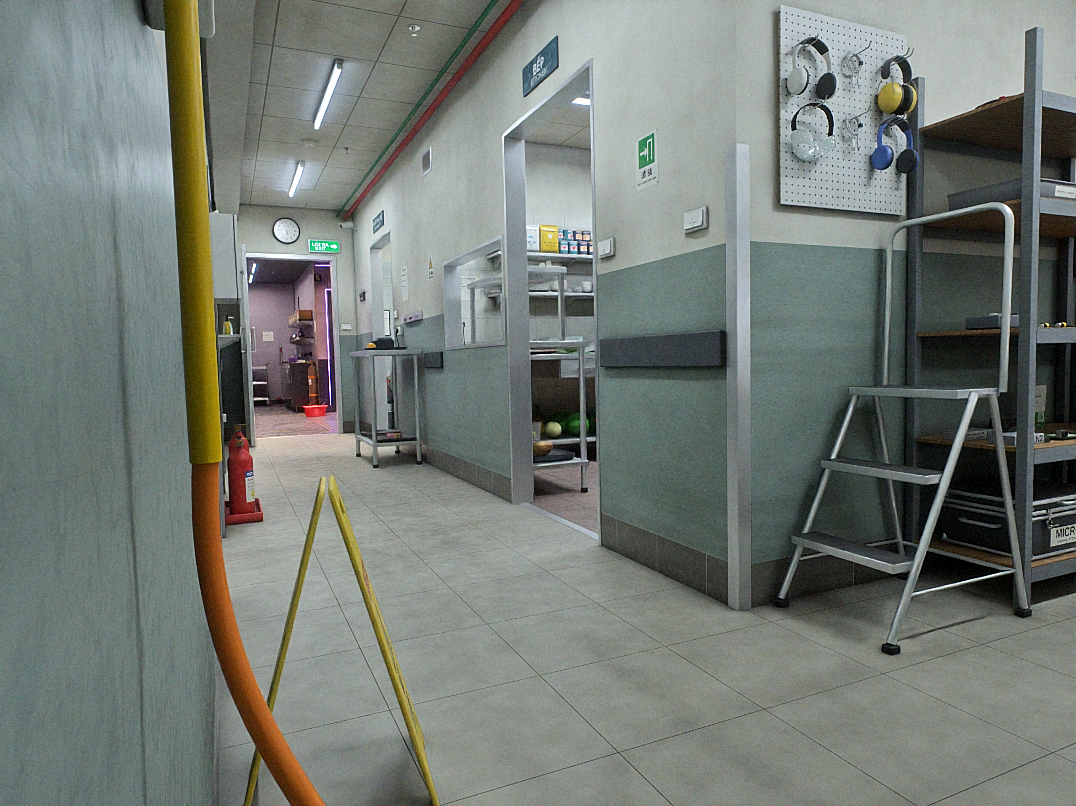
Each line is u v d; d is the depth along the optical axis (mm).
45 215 233
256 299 15067
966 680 1731
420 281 5621
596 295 2988
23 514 191
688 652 1935
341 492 4499
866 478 2454
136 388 444
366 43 3976
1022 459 2149
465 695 1717
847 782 1332
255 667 1907
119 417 368
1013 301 2746
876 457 2469
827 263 2326
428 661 1918
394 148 5927
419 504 4055
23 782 179
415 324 5835
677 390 2488
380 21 3725
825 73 2198
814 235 2295
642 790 1323
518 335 3947
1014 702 1617
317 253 8158
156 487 530
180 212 392
